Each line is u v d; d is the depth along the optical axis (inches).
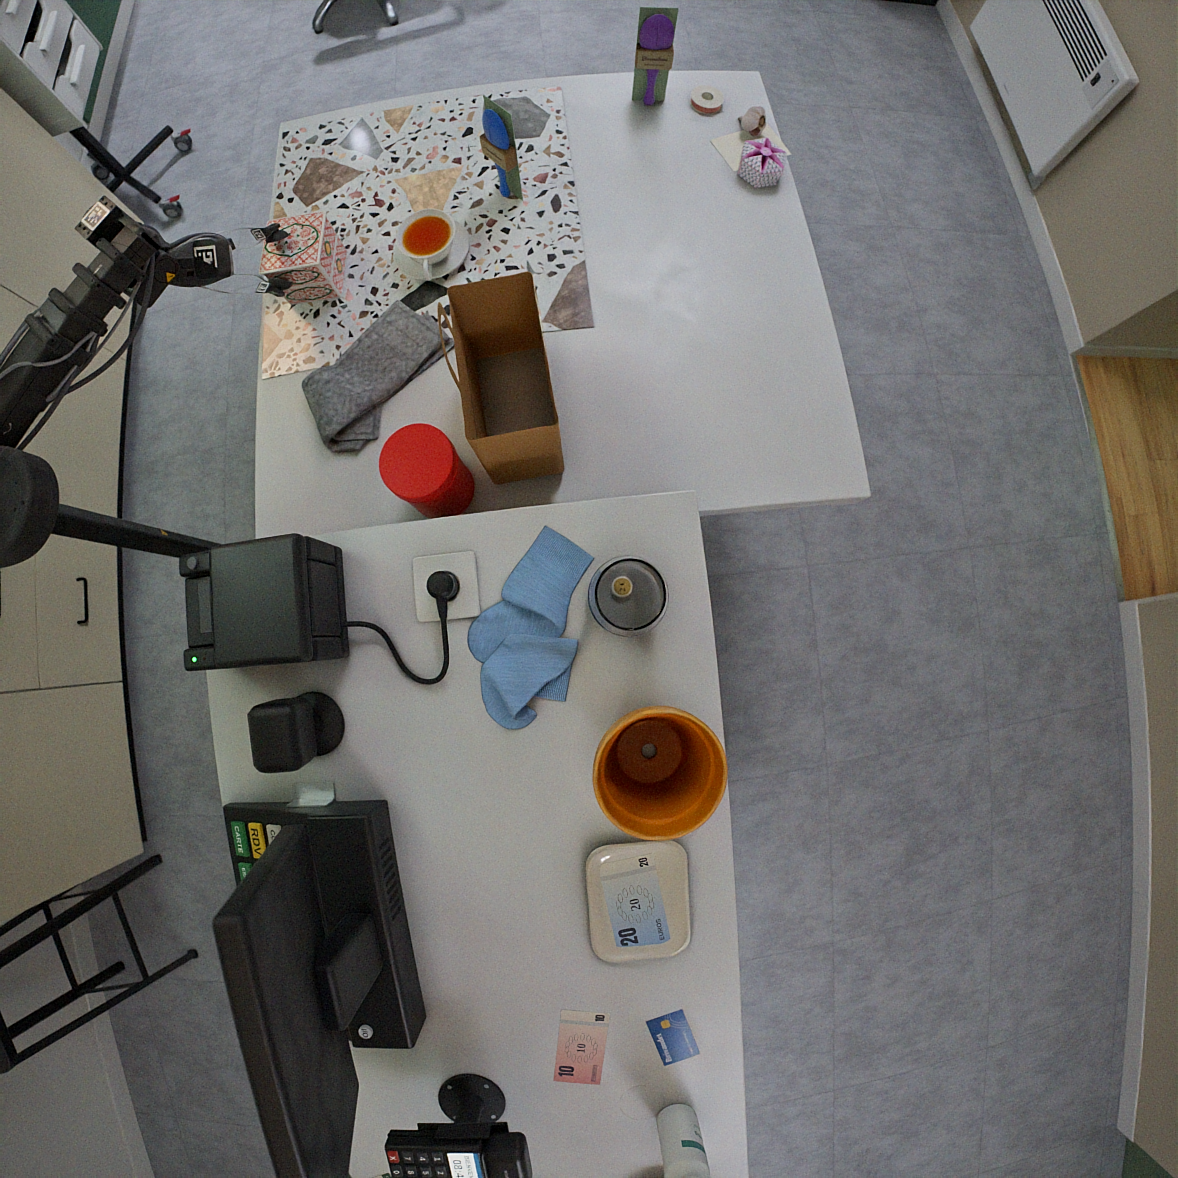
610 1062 25.82
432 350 34.41
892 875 60.64
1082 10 46.51
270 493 34.39
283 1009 14.43
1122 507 64.26
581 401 34.81
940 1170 56.87
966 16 66.39
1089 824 60.87
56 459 50.98
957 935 59.89
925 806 61.30
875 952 59.84
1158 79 43.06
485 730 27.28
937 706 62.25
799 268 35.66
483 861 26.76
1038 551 63.74
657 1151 25.31
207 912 60.09
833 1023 59.09
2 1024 35.27
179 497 64.20
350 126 36.63
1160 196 47.16
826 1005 59.31
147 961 59.38
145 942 59.60
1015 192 68.06
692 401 34.82
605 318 35.27
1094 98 49.02
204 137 68.80
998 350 65.90
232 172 68.13
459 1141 21.31
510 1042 25.92
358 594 27.77
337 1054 18.85
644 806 24.40
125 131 69.21
